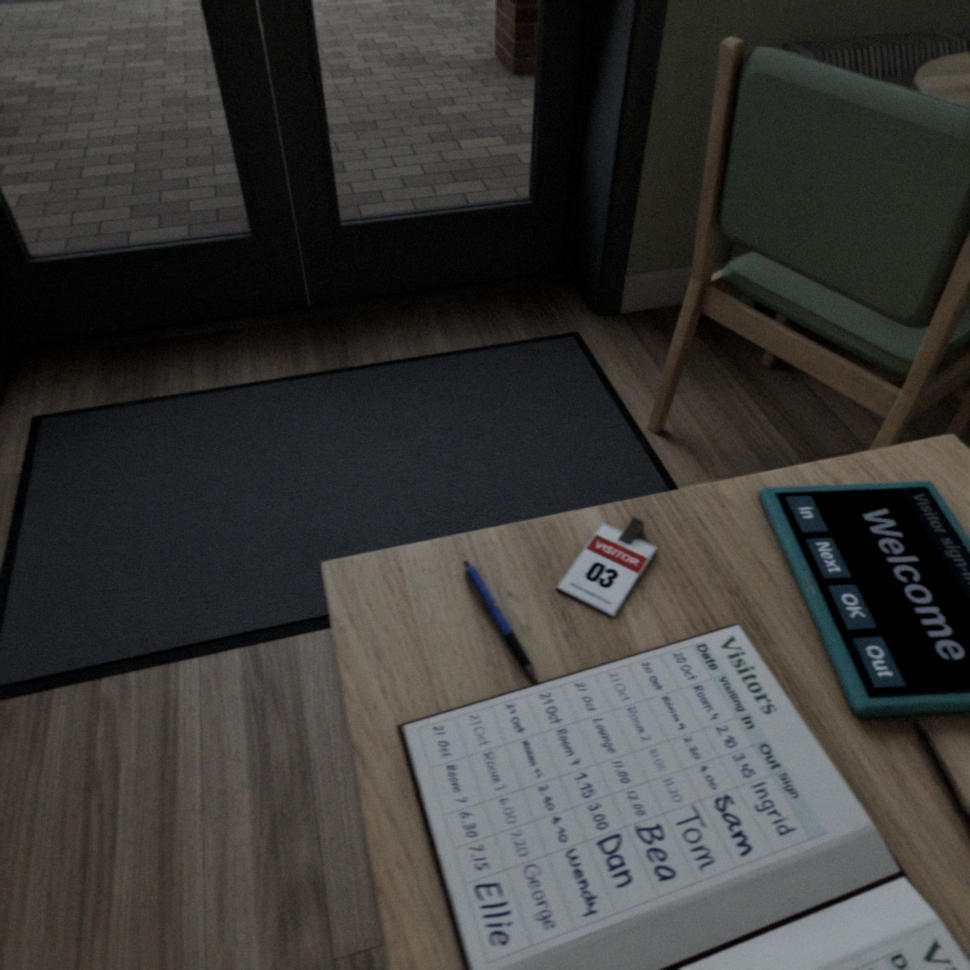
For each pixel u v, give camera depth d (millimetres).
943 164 1158
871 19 1954
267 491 1805
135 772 1336
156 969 1129
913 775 582
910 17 1978
